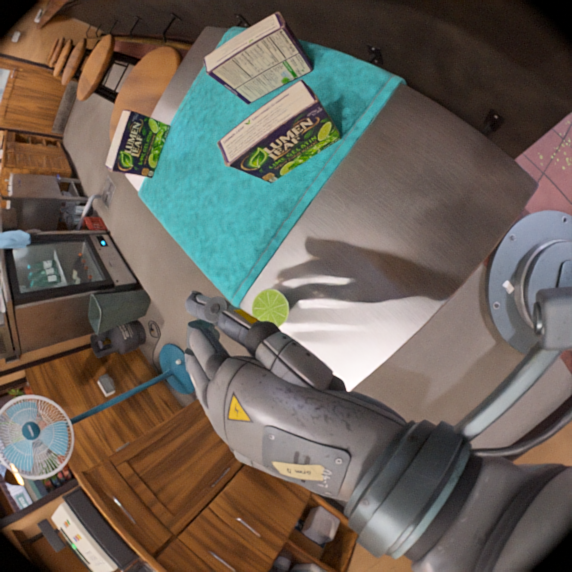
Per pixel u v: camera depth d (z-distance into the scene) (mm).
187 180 293
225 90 250
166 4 683
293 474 92
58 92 1849
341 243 225
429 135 173
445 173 174
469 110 463
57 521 460
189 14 752
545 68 177
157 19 927
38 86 1566
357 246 219
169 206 313
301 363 110
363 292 222
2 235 914
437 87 477
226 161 179
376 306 219
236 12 616
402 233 199
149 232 1476
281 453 94
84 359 1354
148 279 1543
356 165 207
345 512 73
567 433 474
